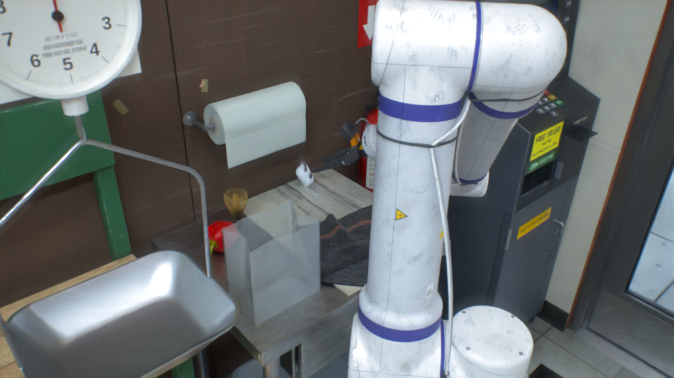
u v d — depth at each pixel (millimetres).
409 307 1001
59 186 1274
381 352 1037
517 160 1731
